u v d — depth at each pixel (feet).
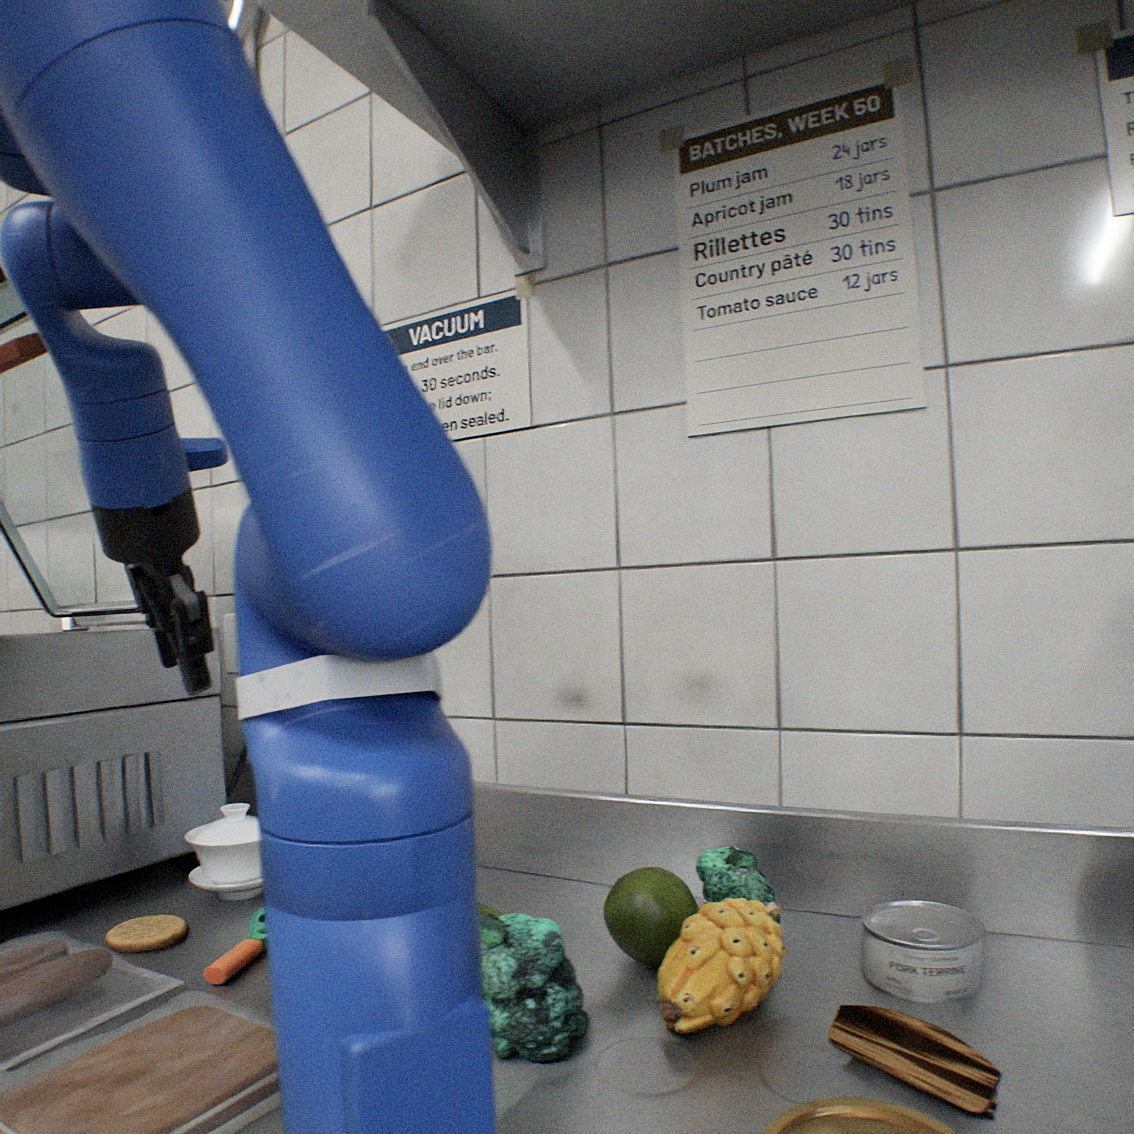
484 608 2.811
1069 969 1.741
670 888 1.891
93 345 1.648
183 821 2.759
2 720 2.220
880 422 2.143
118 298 1.605
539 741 2.721
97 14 0.759
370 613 0.927
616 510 2.560
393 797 0.975
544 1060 1.509
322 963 0.969
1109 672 1.889
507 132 2.527
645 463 2.494
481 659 2.825
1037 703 1.975
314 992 0.973
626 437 2.522
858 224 2.133
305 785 0.969
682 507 2.440
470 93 2.336
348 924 0.964
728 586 2.378
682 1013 1.550
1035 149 1.908
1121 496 1.860
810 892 2.213
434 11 2.042
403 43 2.048
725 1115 1.317
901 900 2.090
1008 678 2.008
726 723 2.396
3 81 0.798
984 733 2.043
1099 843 1.850
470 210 2.784
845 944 1.985
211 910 2.383
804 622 2.270
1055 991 1.647
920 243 2.065
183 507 1.880
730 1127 1.283
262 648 1.104
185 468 1.879
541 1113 1.349
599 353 2.556
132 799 2.574
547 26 2.123
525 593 2.726
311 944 0.972
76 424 1.709
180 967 1.972
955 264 2.023
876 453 2.152
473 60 2.259
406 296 2.938
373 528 0.915
